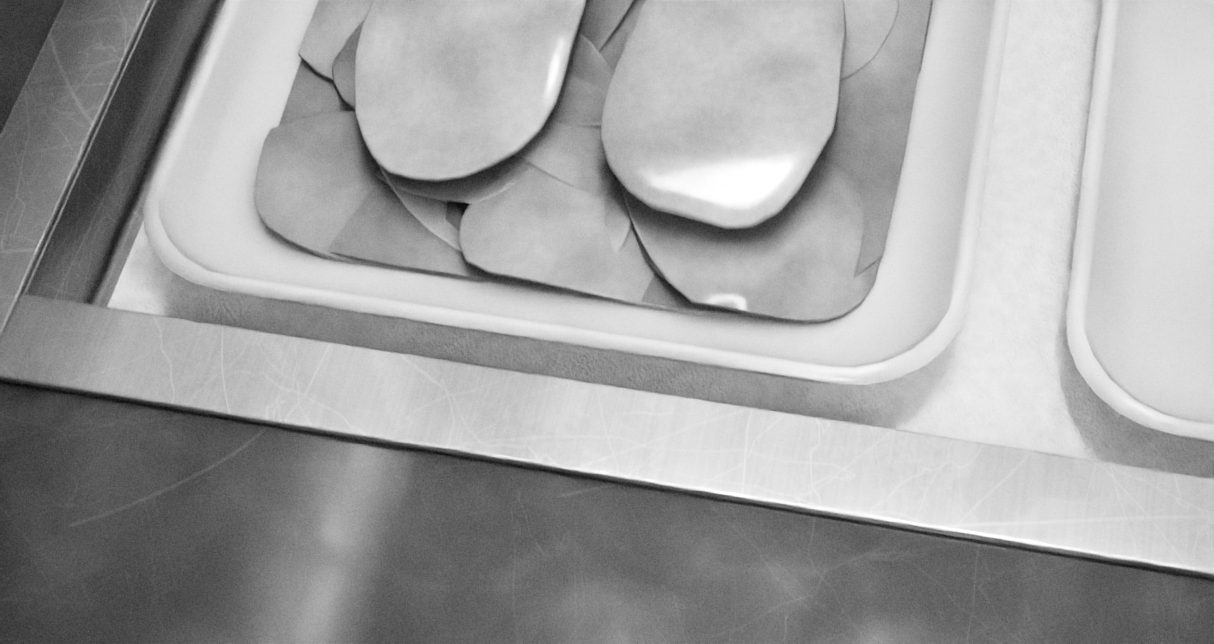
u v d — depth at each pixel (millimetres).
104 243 556
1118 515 459
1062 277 540
